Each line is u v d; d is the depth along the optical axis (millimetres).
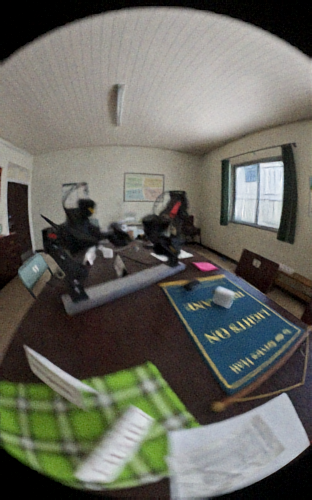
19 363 192
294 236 1569
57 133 1886
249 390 183
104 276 765
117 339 375
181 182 3994
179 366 295
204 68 599
